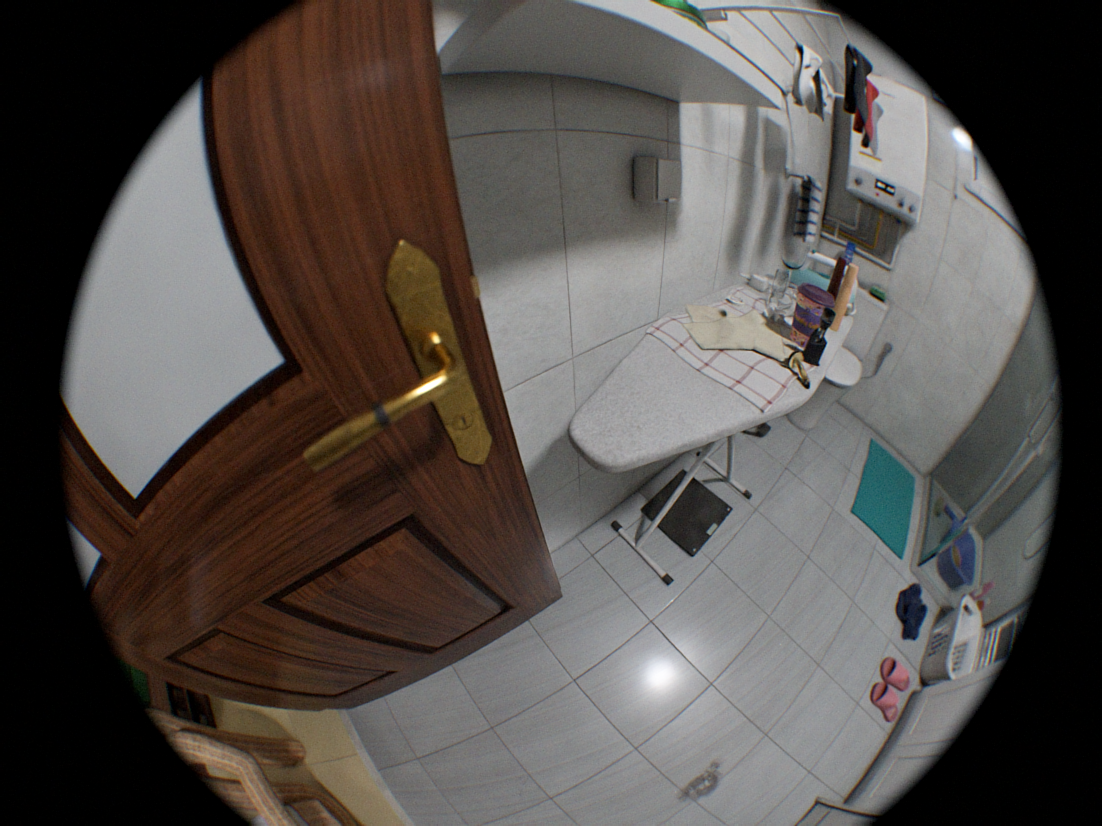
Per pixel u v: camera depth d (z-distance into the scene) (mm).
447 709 707
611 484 1052
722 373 428
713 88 208
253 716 443
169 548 112
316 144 87
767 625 806
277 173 83
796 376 416
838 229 983
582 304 513
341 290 159
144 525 83
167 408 100
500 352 473
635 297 579
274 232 105
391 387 227
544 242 398
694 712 651
